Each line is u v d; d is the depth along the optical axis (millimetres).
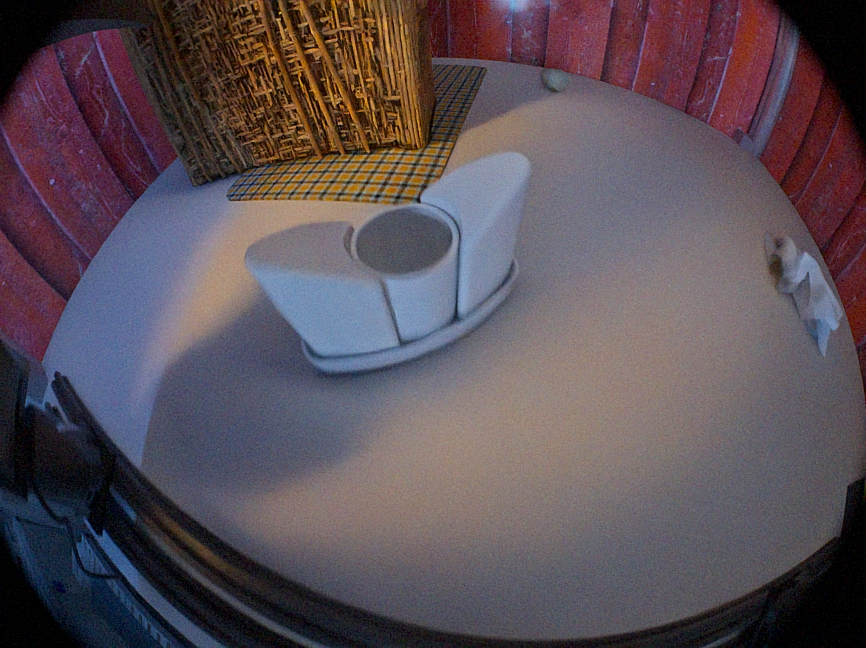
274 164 281
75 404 133
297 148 263
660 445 124
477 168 118
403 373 159
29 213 128
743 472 101
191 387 160
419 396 152
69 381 166
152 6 74
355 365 150
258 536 116
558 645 74
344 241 118
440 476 131
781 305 154
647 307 167
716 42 206
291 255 98
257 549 112
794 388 115
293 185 252
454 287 136
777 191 266
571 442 133
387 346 146
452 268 122
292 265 95
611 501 115
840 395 86
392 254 157
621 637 68
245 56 163
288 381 160
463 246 115
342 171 255
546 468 128
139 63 127
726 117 334
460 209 118
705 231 202
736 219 213
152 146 318
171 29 110
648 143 285
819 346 121
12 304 123
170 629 476
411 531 119
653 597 80
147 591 84
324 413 150
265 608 81
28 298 153
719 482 104
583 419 138
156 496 115
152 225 270
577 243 197
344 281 101
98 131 201
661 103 402
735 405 124
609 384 146
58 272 206
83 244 244
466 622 92
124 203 304
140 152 299
